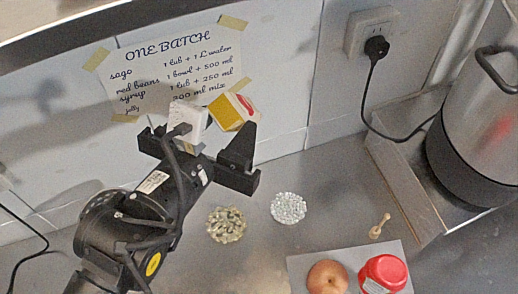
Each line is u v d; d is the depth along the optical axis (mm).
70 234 803
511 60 435
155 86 578
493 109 501
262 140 815
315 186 852
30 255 769
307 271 750
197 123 366
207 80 608
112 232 319
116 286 305
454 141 614
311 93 744
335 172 869
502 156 534
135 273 300
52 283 743
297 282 739
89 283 300
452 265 742
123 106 587
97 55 489
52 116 547
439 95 823
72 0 213
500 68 461
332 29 611
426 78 845
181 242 791
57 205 742
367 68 733
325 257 764
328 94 760
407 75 803
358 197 834
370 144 868
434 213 683
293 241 787
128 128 635
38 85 491
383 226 796
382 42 601
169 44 521
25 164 608
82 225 322
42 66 469
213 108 469
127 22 222
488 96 501
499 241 761
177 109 369
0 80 456
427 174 719
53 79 494
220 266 763
